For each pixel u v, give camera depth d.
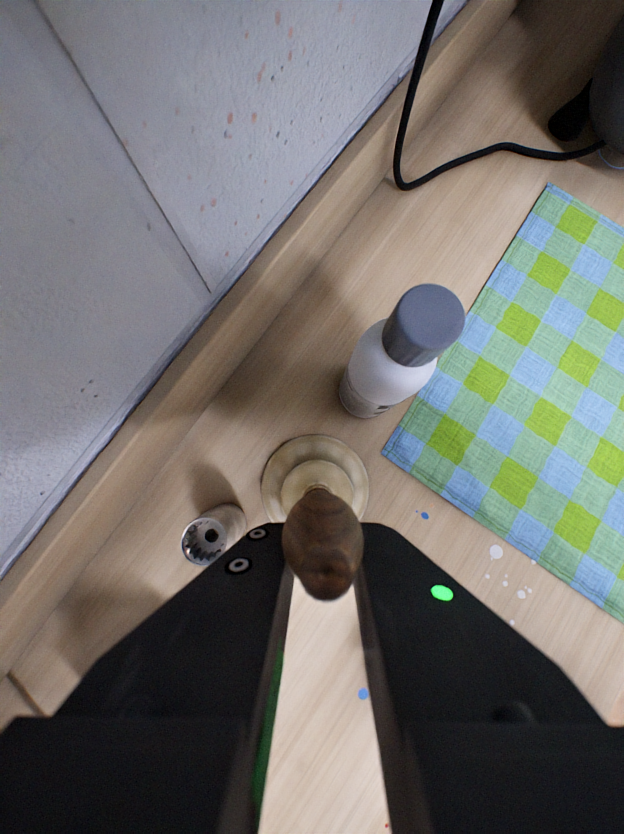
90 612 0.207
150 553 0.213
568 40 0.289
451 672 0.053
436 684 0.051
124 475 0.179
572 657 0.209
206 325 0.175
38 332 0.100
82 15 0.065
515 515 0.221
